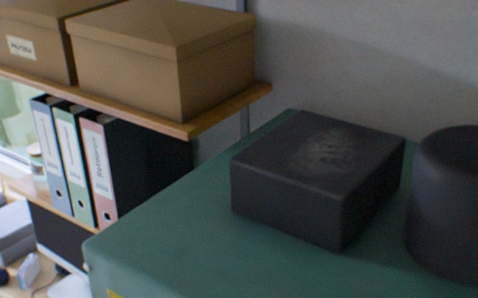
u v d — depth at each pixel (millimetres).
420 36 1064
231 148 1119
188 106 1125
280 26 1241
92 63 1225
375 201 890
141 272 810
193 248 853
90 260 874
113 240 875
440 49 1052
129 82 1174
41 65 1344
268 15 1248
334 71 1206
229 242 863
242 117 1402
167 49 1058
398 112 1156
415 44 1076
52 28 1253
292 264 815
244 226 896
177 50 1049
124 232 892
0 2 1352
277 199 854
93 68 1230
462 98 1065
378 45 1122
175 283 788
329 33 1176
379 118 1188
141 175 1402
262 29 1273
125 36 1116
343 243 825
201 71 1126
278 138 936
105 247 861
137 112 1181
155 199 970
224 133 1483
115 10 1270
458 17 1010
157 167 1444
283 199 846
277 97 1328
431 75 1083
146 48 1093
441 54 1055
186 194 980
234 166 880
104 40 1161
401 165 947
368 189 849
